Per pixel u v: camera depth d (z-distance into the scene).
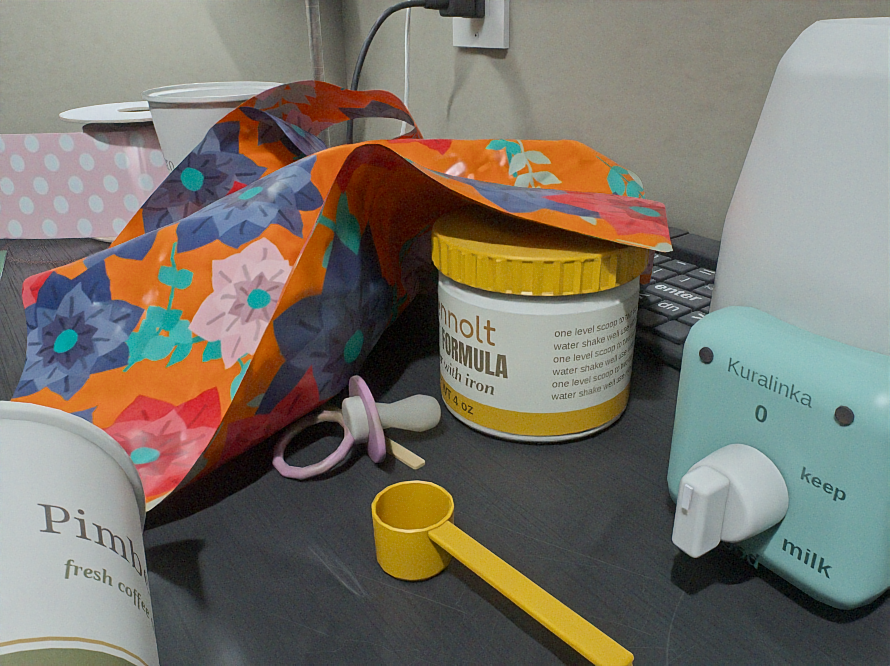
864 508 0.178
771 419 0.192
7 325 0.400
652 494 0.253
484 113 0.643
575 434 0.280
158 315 0.330
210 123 0.432
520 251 0.254
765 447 0.195
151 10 0.690
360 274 0.278
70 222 0.535
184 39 0.715
